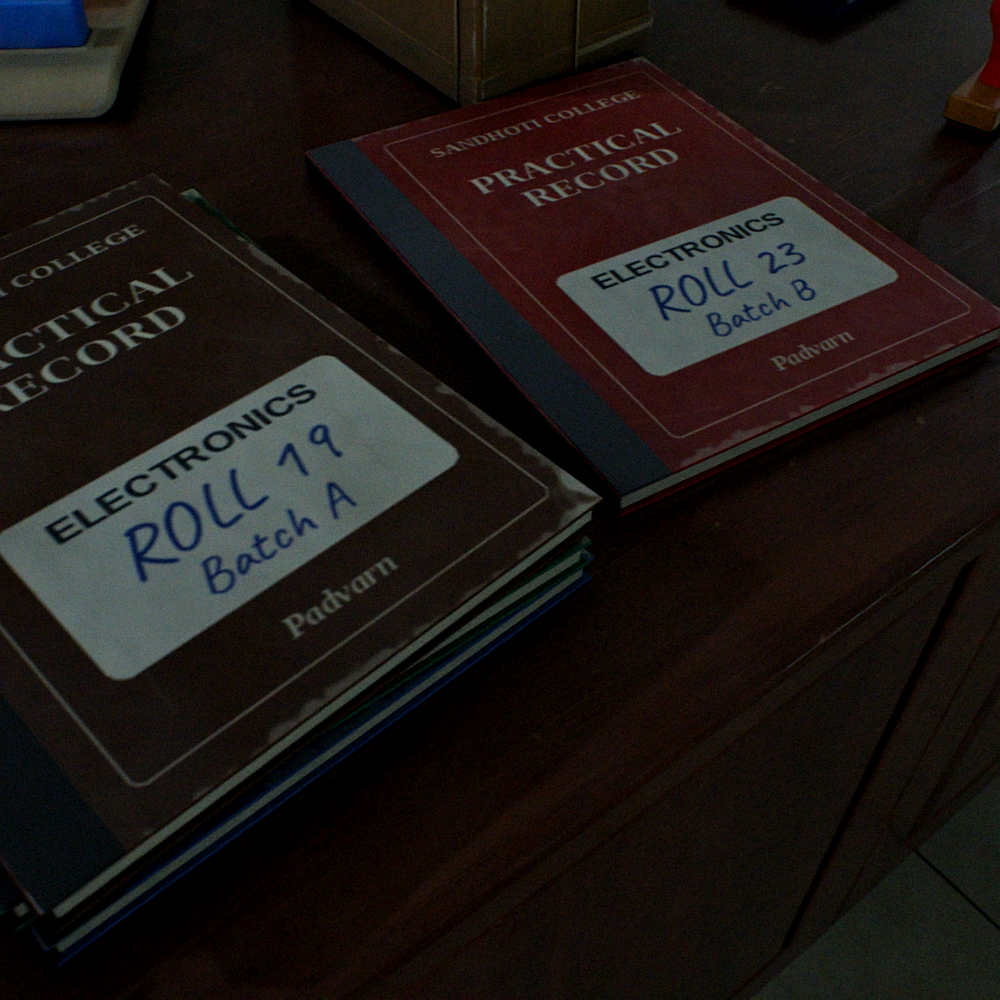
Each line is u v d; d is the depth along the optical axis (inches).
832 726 23.74
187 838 13.26
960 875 44.59
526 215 21.88
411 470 15.87
